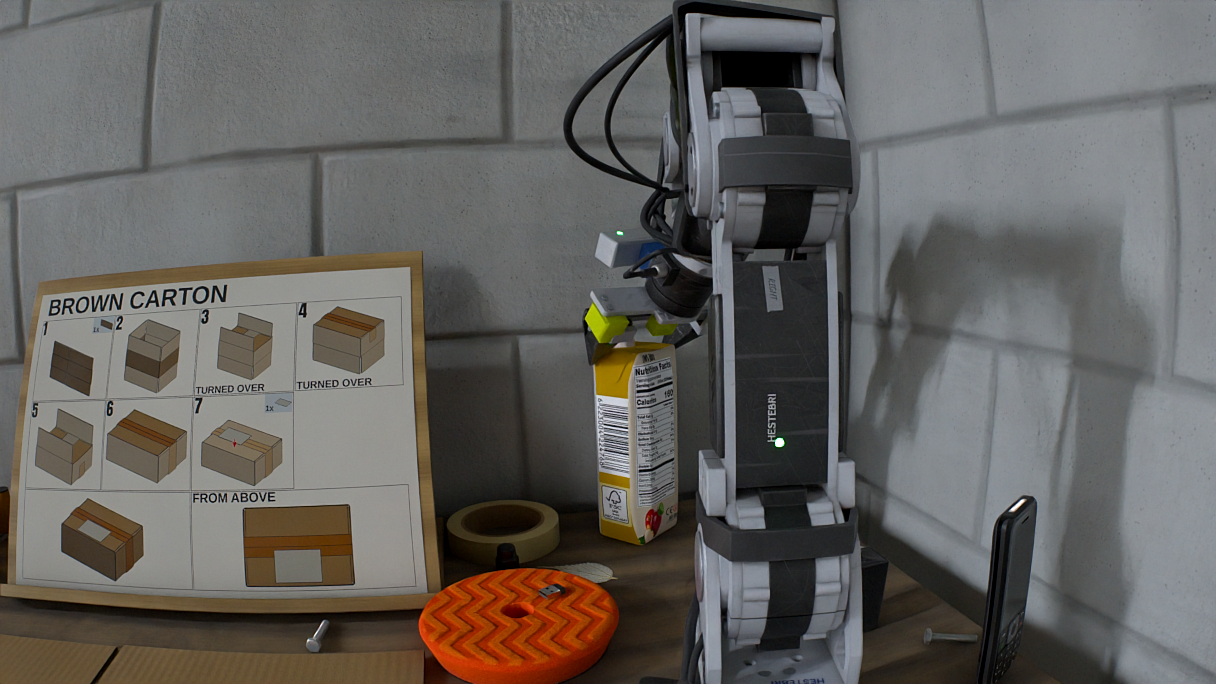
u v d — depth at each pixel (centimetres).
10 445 60.5
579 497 77.5
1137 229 40.5
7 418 60.2
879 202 75.3
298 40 64.8
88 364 54.0
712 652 30.7
